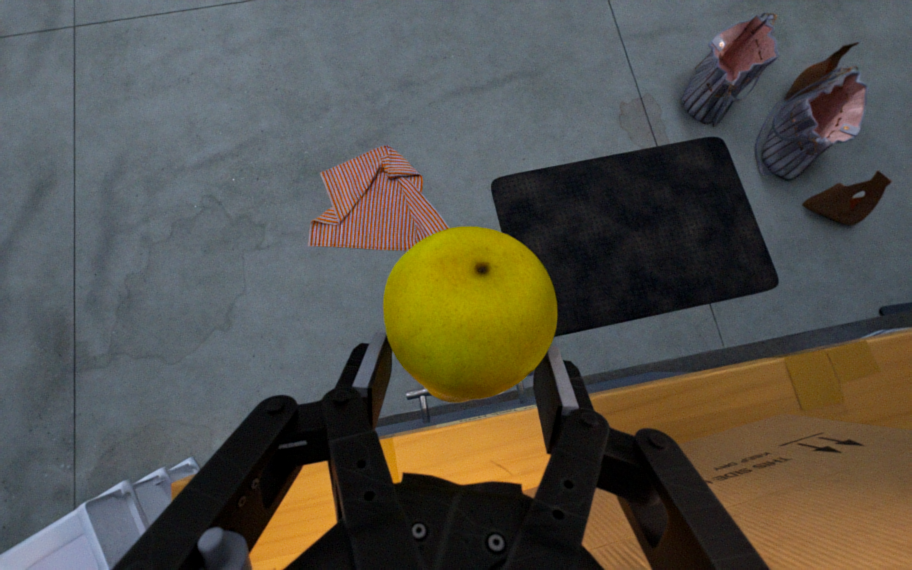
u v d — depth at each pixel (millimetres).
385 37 1581
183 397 1287
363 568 75
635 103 1530
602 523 297
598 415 125
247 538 103
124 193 1432
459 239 144
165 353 1316
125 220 1410
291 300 1357
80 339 1322
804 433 361
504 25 1599
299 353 1320
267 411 118
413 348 133
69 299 1350
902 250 1417
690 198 1439
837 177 1474
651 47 1584
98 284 1361
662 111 1524
